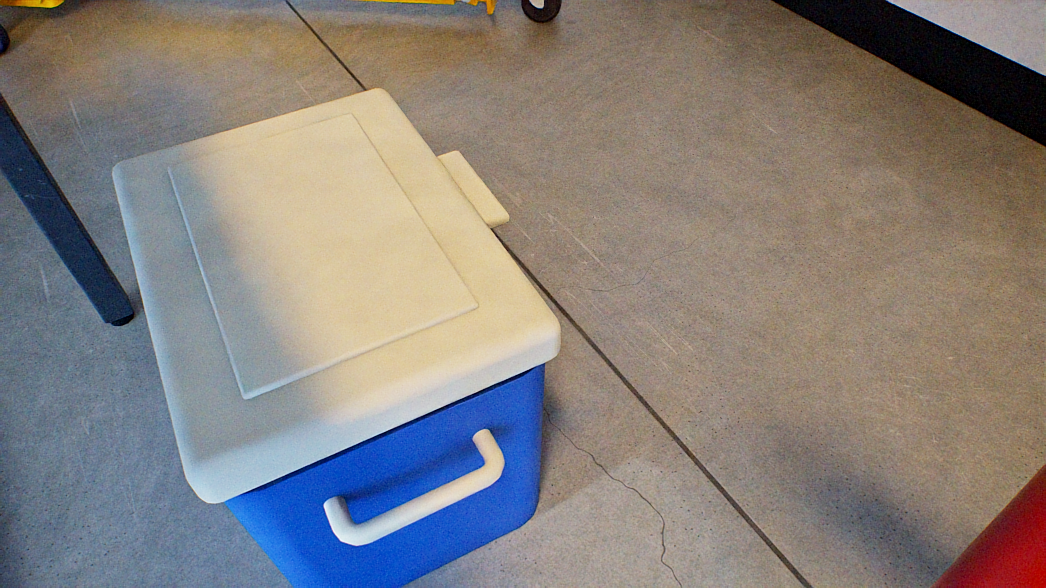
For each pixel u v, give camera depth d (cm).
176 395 46.5
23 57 130.2
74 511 71.6
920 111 113.2
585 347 83.7
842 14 126.3
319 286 51.9
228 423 44.9
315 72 124.6
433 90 120.1
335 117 65.9
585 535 68.8
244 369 47.1
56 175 107.2
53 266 94.5
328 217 56.8
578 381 80.6
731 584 65.5
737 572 66.2
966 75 112.2
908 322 85.2
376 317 49.8
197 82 123.4
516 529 69.4
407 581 65.6
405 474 53.3
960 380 79.6
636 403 78.5
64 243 77.4
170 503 71.9
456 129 112.7
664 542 68.2
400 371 47.2
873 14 121.3
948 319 85.3
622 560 67.1
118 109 118.4
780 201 99.8
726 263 92.2
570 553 67.7
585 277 91.1
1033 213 97.1
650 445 75.1
